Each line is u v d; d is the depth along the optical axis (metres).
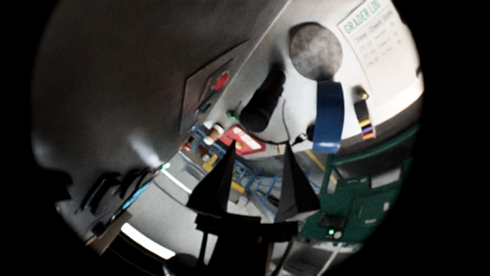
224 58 0.106
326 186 0.946
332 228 0.403
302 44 0.179
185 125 0.194
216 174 0.098
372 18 0.056
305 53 0.185
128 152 0.066
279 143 0.373
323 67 0.177
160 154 0.188
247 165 3.746
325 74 0.181
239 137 0.595
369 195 0.313
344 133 0.231
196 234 3.723
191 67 0.070
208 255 3.045
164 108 0.078
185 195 4.691
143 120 0.061
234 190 2.862
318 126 0.145
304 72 0.205
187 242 3.286
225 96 0.449
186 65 0.063
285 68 0.250
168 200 4.268
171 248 2.746
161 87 0.057
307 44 0.173
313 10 0.134
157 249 2.409
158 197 4.156
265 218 1.673
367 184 0.426
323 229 0.483
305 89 0.249
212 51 0.078
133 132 0.058
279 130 0.395
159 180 4.587
